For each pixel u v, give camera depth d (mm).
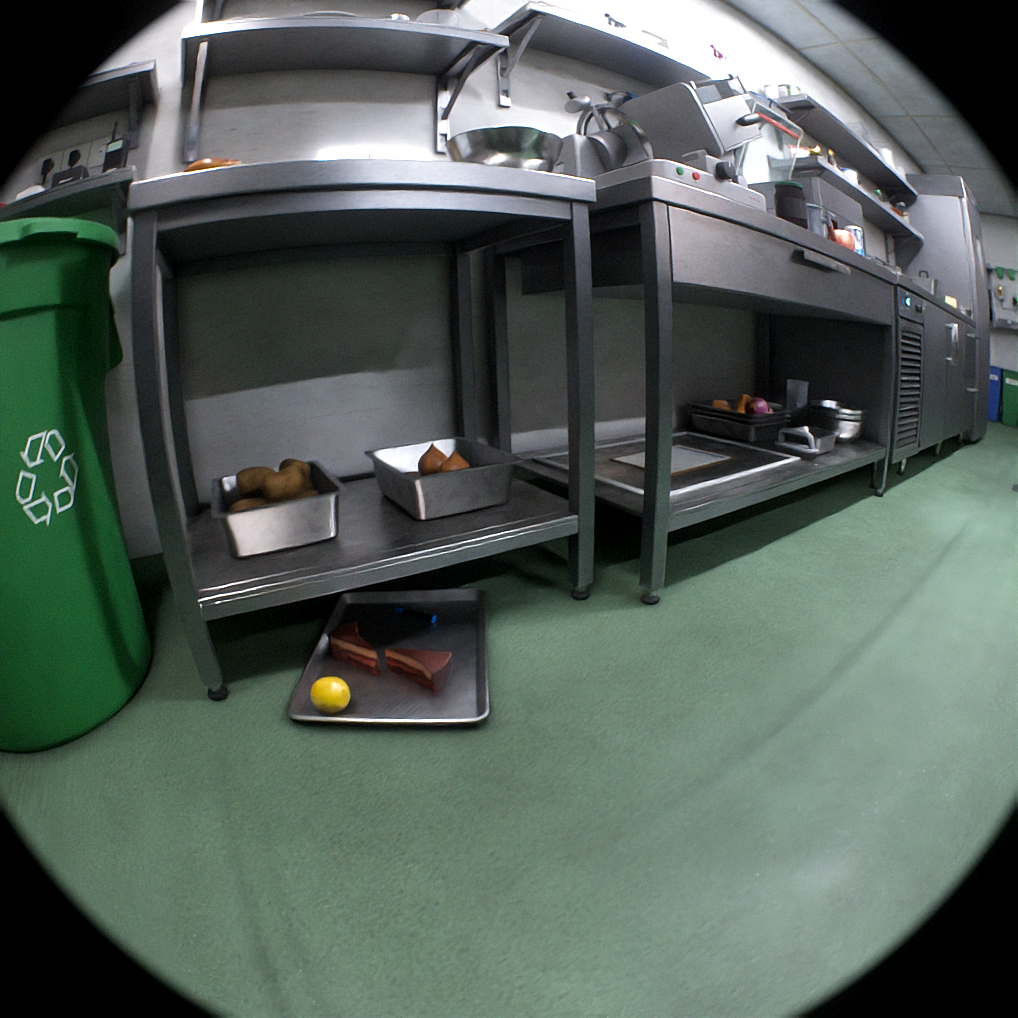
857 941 320
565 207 939
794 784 604
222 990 300
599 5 1382
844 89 2274
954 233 2369
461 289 1422
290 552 976
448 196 826
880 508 1647
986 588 995
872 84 2036
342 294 1321
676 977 354
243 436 1285
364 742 763
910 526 1462
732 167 1004
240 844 531
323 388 1364
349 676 931
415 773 702
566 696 871
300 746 742
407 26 894
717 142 987
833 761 626
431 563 987
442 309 1471
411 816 620
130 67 632
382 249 1300
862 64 1825
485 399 1609
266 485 992
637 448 1695
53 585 621
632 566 1349
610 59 1396
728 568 1300
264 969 349
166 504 722
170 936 350
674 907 452
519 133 842
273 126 1075
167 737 712
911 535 1390
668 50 1275
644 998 334
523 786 676
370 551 976
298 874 502
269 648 1012
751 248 1062
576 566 1169
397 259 1367
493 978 378
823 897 404
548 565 1379
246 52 852
